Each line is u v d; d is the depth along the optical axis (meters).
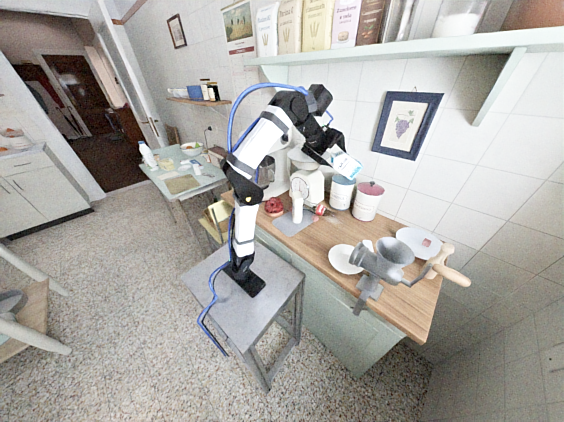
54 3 1.736
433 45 0.378
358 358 0.848
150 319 1.287
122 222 2.175
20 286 1.498
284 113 0.415
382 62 0.603
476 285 0.707
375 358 0.740
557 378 0.441
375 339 0.679
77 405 0.937
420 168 0.665
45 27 4.342
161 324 1.261
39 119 1.953
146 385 1.004
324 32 0.576
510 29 0.337
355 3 0.505
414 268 0.618
